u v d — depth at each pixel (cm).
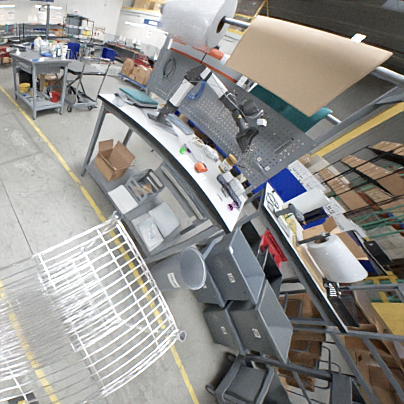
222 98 38.3
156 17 332.3
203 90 59.0
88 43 397.3
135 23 428.8
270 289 49.2
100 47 420.7
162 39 383.7
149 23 376.5
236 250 80.2
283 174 116.1
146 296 112.8
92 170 152.7
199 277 84.5
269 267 72.5
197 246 132.4
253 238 90.8
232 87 41.5
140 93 96.9
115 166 155.0
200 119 71.5
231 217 48.7
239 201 54.0
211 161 69.1
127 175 151.6
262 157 40.7
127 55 597.1
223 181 58.5
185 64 59.7
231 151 58.8
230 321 65.0
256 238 87.4
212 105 58.5
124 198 134.1
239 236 76.9
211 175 62.1
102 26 515.2
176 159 65.5
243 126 34.7
